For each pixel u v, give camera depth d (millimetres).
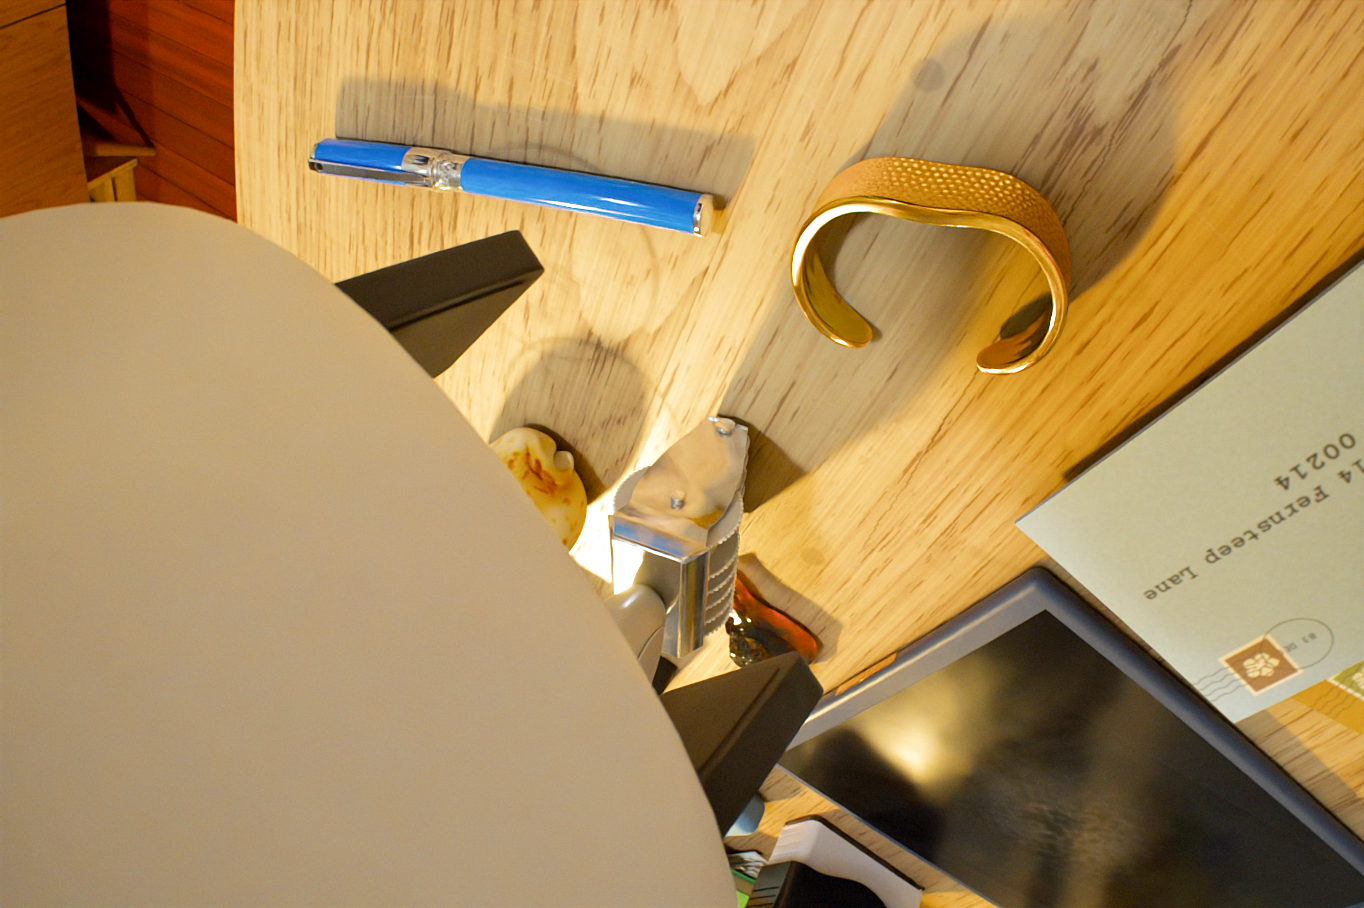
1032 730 270
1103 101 154
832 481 252
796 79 181
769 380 239
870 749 317
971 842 331
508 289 65
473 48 209
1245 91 138
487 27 203
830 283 211
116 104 1406
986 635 252
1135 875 300
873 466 242
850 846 385
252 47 238
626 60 195
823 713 315
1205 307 170
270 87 246
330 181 262
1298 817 240
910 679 280
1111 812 280
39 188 1168
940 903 399
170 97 1330
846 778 337
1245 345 170
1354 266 142
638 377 259
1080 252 177
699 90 192
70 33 1333
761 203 205
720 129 197
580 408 279
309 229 281
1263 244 155
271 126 257
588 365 265
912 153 180
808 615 296
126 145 1368
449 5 203
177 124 1367
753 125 192
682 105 197
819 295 208
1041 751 275
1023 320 194
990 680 263
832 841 381
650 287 236
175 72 1285
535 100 212
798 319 222
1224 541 194
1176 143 152
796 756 342
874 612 280
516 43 203
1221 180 152
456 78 217
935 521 244
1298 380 162
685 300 234
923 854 354
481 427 308
